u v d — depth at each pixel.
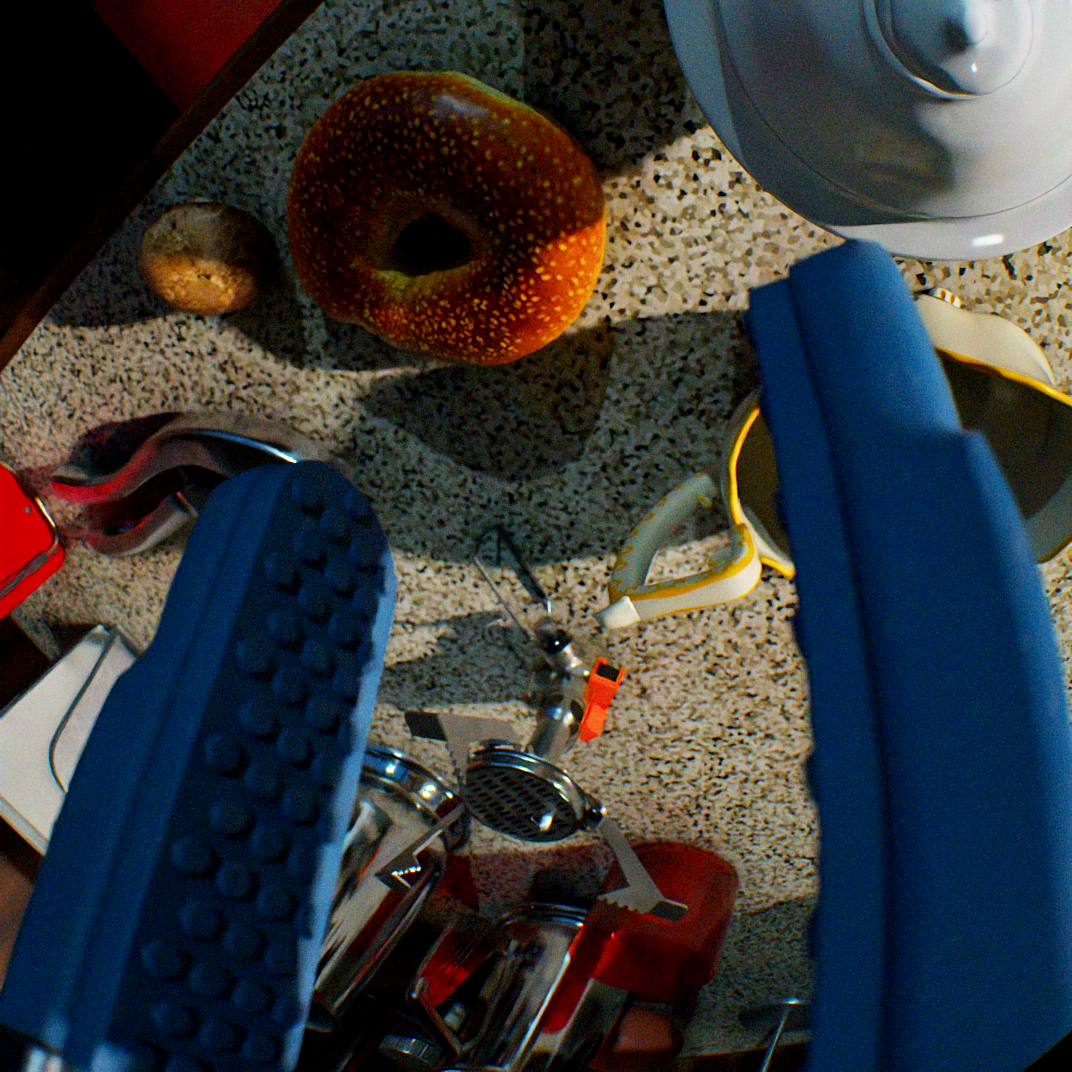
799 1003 0.427
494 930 0.451
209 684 0.062
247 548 0.073
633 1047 0.446
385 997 0.502
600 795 0.398
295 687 0.069
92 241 0.377
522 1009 0.393
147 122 1.132
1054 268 0.227
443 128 0.258
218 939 0.052
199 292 0.319
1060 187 0.153
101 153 1.055
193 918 0.050
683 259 0.276
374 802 0.414
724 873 0.393
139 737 0.060
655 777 0.379
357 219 0.287
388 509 0.370
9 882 0.606
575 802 0.285
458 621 0.382
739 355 0.282
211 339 0.370
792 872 0.375
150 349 0.388
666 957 0.449
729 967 0.433
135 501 0.439
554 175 0.256
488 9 0.267
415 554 0.375
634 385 0.302
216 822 0.057
